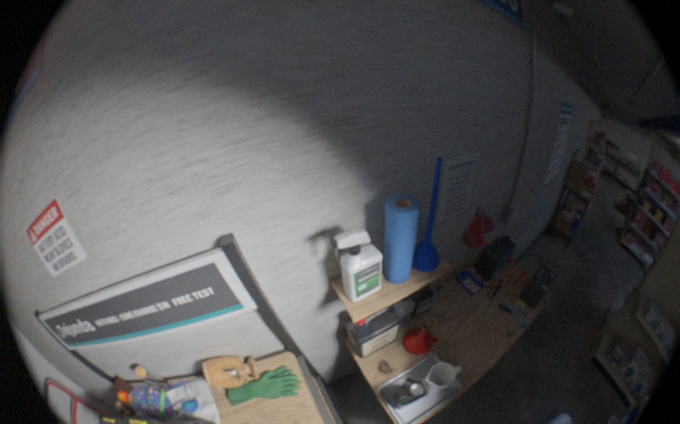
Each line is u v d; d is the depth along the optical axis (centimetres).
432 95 53.3
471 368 74.1
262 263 56.8
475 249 118.9
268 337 74.9
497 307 97.3
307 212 55.3
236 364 65.6
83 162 21.5
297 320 76.5
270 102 38.4
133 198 32.5
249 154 41.8
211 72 30.0
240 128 38.3
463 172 75.8
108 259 33.1
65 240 22.3
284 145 44.3
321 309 79.0
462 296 108.1
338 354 109.7
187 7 19.8
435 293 112.9
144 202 34.4
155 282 39.8
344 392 135.7
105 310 33.2
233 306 54.7
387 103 49.3
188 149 35.1
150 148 30.6
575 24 58.5
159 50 22.0
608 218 240.1
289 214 53.3
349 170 54.5
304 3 29.4
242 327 66.0
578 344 108.1
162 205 37.0
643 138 192.0
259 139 41.3
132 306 38.3
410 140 58.0
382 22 37.4
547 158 122.3
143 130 28.1
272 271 59.7
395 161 59.4
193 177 38.2
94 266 30.7
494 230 121.0
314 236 60.1
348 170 54.4
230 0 23.2
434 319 97.7
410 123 55.1
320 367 111.0
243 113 37.1
